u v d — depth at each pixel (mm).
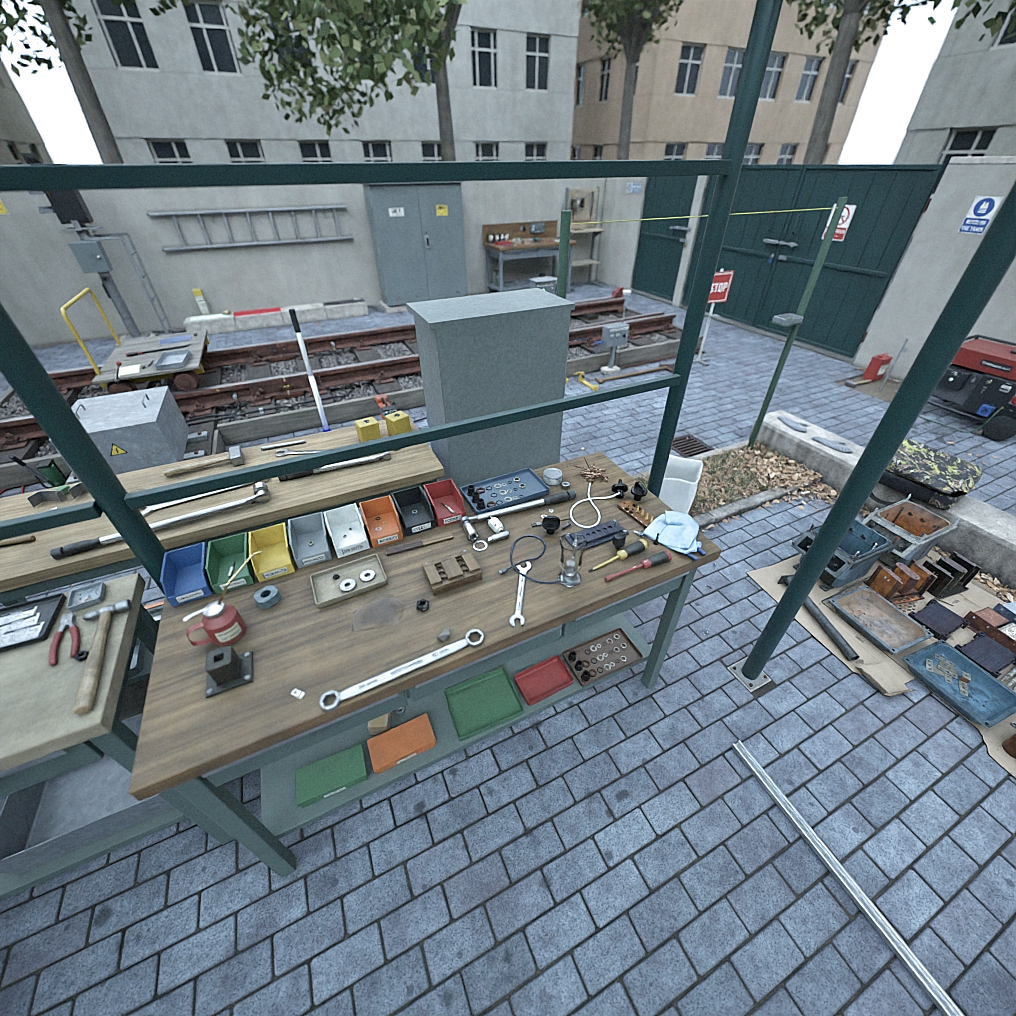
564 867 1453
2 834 1285
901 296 4428
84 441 1102
